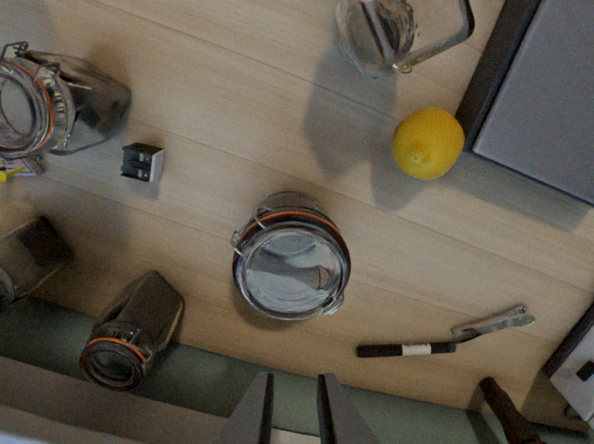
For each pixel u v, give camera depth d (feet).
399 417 1.390
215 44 0.882
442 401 1.527
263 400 0.283
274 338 1.312
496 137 0.845
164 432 0.936
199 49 0.886
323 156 1.023
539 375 1.490
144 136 0.977
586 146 0.861
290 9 0.853
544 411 1.616
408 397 1.500
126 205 1.065
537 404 1.586
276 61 0.907
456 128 0.813
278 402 1.245
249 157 1.017
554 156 0.871
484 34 0.887
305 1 0.846
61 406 0.879
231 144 0.999
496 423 1.565
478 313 1.305
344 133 0.996
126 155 0.914
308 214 0.803
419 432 1.348
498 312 1.308
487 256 1.193
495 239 1.165
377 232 1.135
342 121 0.982
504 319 1.268
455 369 1.436
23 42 0.582
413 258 1.183
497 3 0.853
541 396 1.560
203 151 1.004
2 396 0.833
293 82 0.932
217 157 1.013
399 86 0.944
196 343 1.314
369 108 0.968
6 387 0.858
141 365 0.877
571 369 1.313
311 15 0.861
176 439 0.931
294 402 1.273
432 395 1.503
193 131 0.978
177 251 1.140
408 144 0.822
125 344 0.845
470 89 0.921
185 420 0.997
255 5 0.846
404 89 0.947
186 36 0.870
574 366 1.304
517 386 1.514
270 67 0.913
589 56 0.763
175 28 0.860
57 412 0.860
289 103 0.956
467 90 0.951
